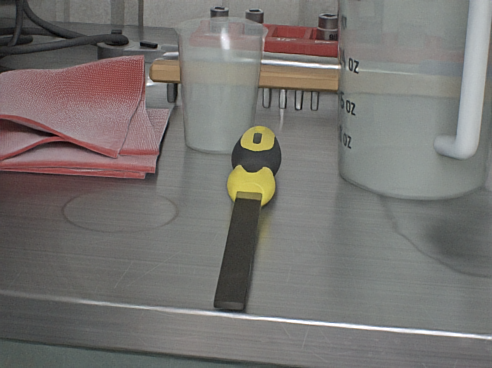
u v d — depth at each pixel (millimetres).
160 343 726
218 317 715
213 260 777
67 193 867
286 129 1004
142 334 725
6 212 833
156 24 1287
